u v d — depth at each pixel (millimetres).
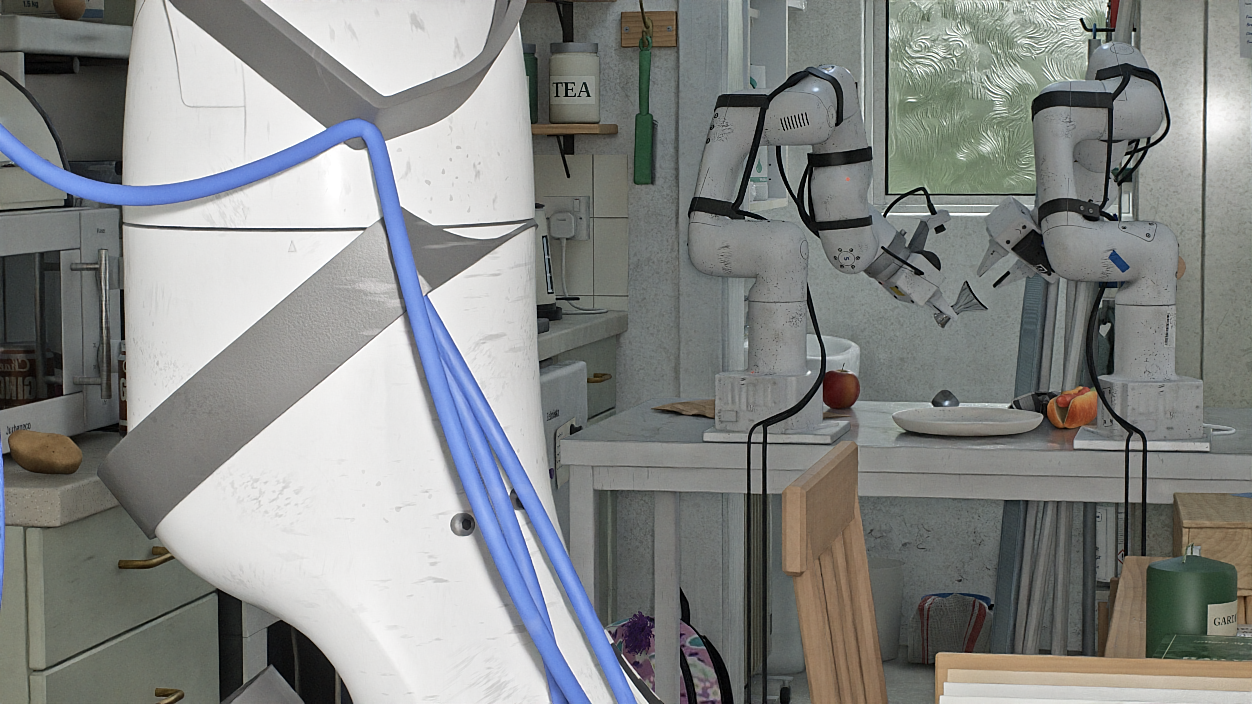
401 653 685
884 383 6613
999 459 3571
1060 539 4418
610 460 3688
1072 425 3790
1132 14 4445
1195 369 4270
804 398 3657
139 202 613
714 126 3787
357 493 683
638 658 4480
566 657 710
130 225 715
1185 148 4245
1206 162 4240
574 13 5371
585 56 5236
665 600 4262
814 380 3690
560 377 4674
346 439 681
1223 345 4258
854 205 3834
